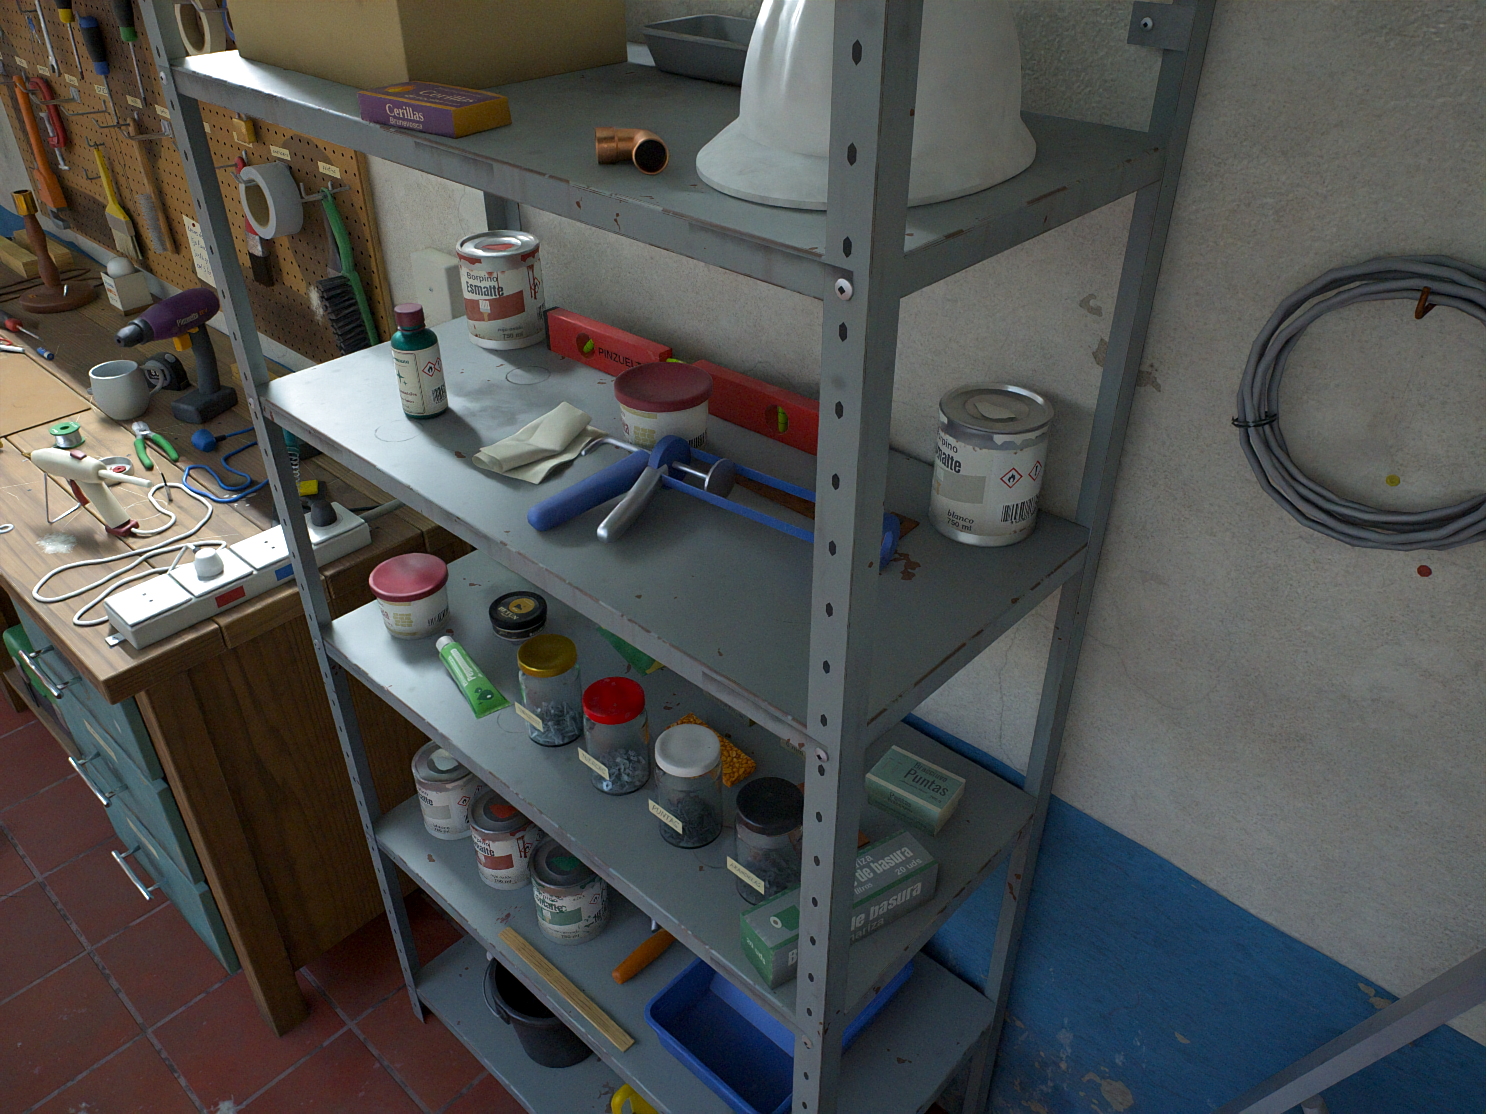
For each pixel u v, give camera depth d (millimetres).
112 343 2340
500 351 1417
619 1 1087
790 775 1300
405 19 937
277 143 1839
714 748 1164
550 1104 1762
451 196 1601
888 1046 1430
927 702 1352
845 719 807
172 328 1932
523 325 1413
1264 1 802
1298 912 1107
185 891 1871
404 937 1908
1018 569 1013
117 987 2053
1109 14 878
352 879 1979
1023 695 1240
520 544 1049
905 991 1496
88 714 1814
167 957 2104
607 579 1001
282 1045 1955
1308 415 901
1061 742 1230
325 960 2099
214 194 1220
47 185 2596
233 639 1562
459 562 1665
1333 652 970
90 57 2146
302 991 2044
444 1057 1936
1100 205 804
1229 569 1005
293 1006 1961
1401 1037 917
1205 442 971
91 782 1828
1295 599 973
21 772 2507
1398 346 835
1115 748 1181
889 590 987
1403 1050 1089
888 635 934
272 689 1702
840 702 796
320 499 1800
